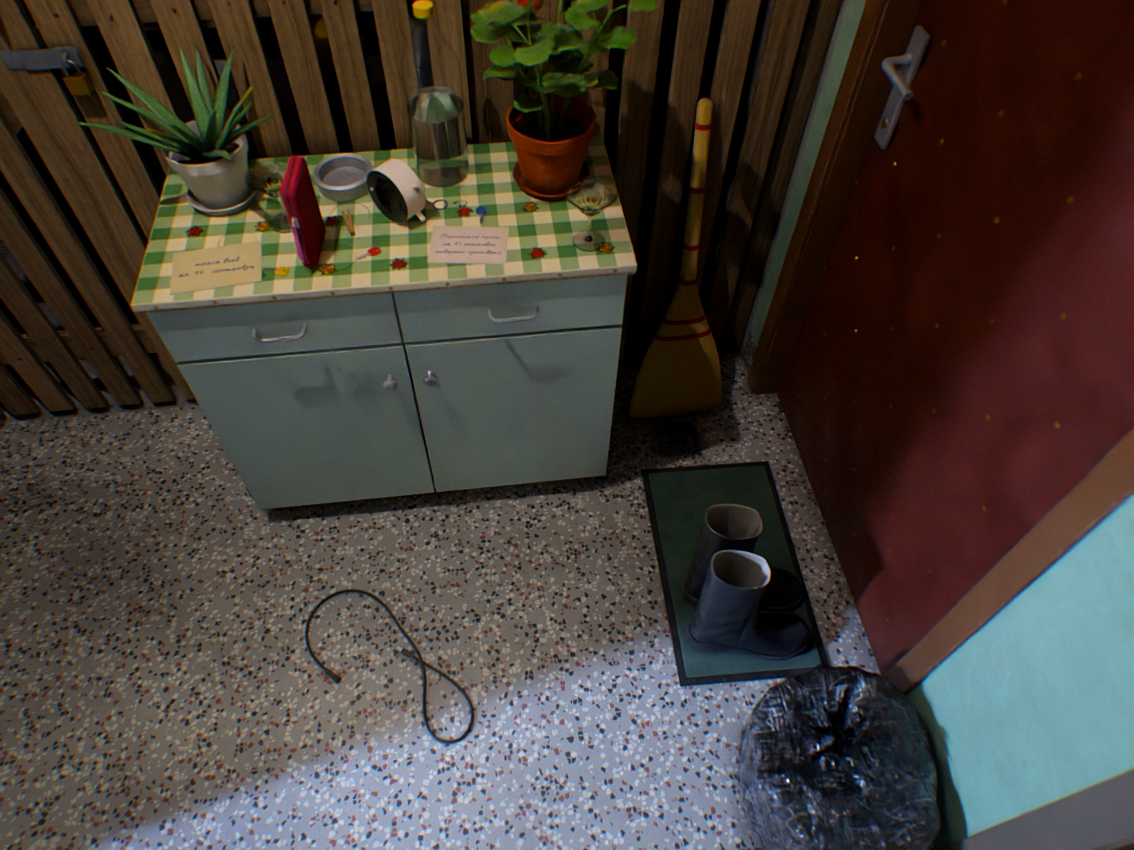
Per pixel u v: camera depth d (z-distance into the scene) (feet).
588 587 6.506
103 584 6.501
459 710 5.905
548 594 6.467
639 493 7.052
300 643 6.210
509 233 5.036
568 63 4.746
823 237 6.174
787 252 6.502
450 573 6.576
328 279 4.775
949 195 4.559
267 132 5.444
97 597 6.432
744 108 7.301
